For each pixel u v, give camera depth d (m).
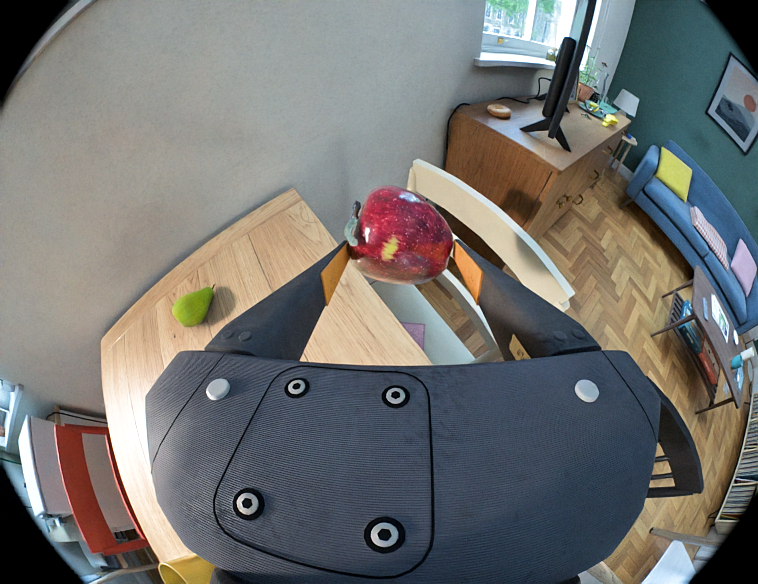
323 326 0.387
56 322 0.242
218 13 0.176
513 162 0.623
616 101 1.172
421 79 0.546
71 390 0.336
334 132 0.548
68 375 0.315
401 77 0.512
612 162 1.708
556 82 0.411
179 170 0.362
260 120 0.410
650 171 1.036
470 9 0.385
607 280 1.183
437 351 0.642
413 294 0.730
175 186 0.378
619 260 1.248
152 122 0.251
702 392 0.642
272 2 0.214
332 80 0.430
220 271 0.459
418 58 0.482
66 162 0.140
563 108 0.403
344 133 0.568
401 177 0.836
